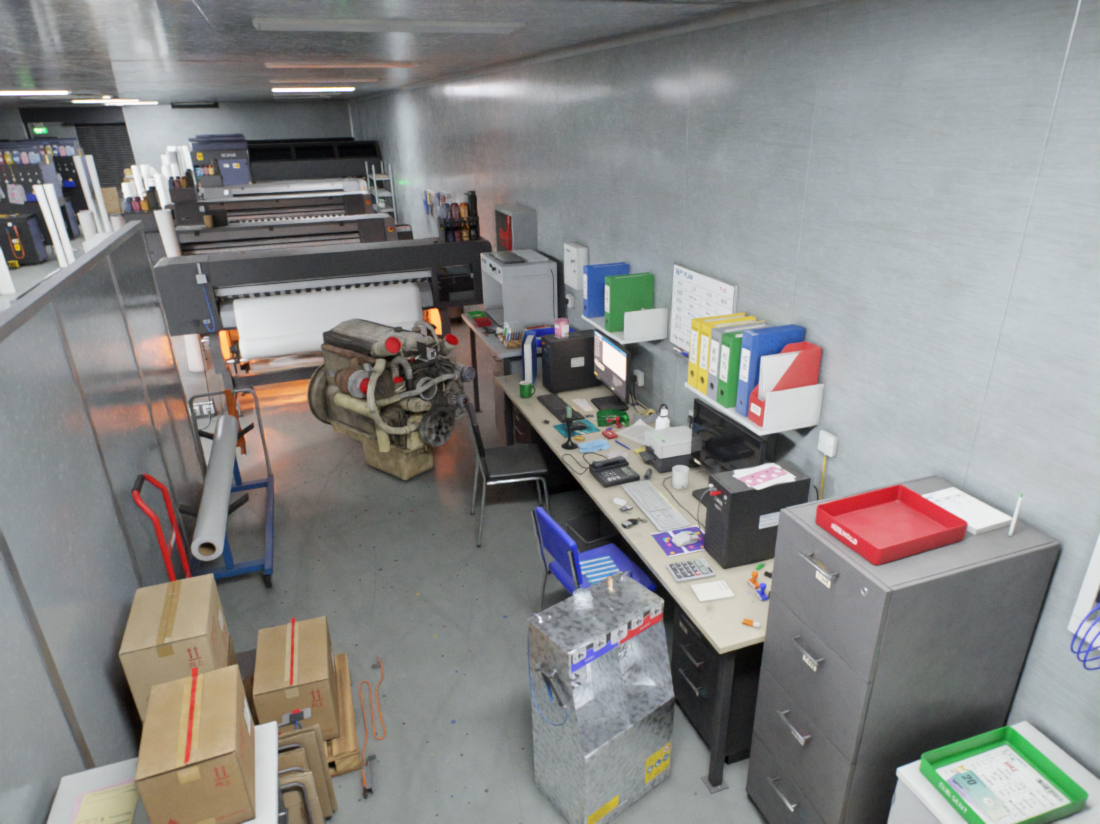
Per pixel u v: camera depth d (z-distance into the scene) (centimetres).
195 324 604.9
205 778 179.3
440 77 842.0
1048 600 211.4
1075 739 210.1
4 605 194.7
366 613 386.4
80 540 257.7
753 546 289.3
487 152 718.8
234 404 485.7
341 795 283.3
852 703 204.4
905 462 256.0
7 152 1315.1
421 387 472.8
